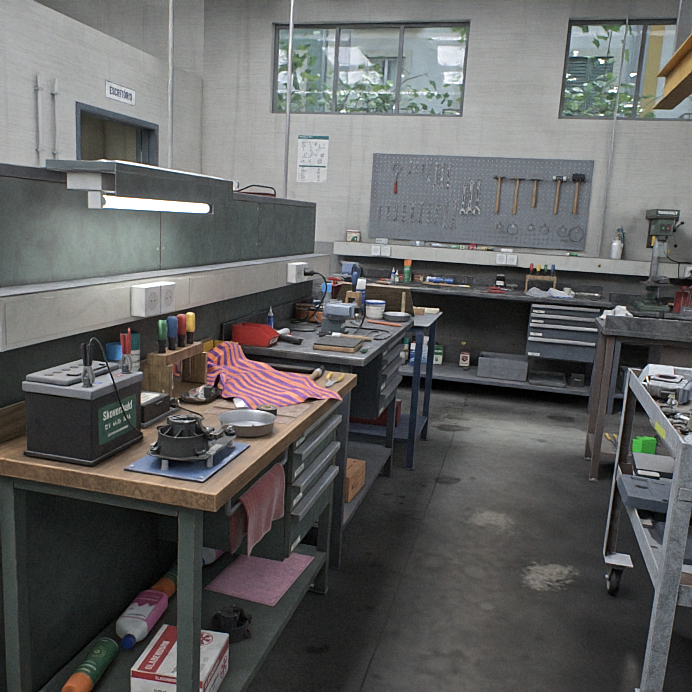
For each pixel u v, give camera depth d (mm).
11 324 1473
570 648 2374
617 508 2712
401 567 2864
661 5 5436
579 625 2516
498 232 6044
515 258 5827
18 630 1612
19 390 1661
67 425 1480
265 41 6297
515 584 2780
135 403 1626
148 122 5665
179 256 2363
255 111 6430
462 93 6006
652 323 3748
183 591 1473
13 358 1630
